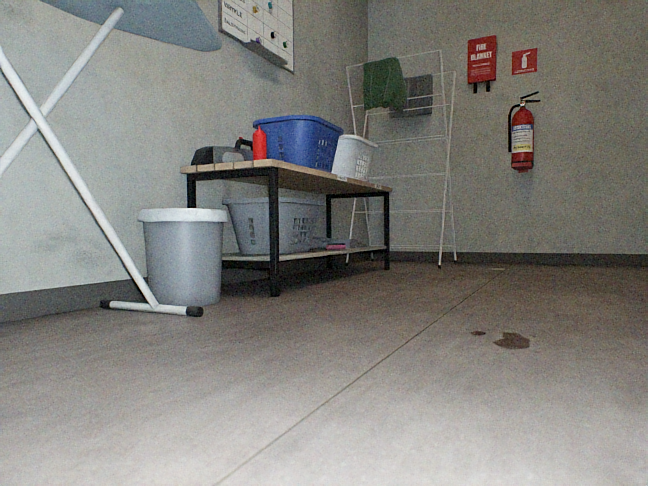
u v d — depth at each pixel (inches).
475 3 126.66
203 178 70.42
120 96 61.74
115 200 61.05
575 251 117.71
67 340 40.41
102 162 59.33
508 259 124.51
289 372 30.49
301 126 79.29
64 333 43.24
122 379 29.49
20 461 19.16
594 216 115.70
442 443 20.24
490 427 21.84
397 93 113.08
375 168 140.48
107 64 60.01
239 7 83.62
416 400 25.31
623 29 112.16
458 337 39.97
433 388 27.20
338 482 17.19
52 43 53.64
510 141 119.68
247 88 86.58
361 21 135.75
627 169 112.46
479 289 71.76
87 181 57.48
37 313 51.98
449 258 131.34
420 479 17.36
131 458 19.21
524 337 39.74
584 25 115.63
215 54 78.58
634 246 112.27
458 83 129.13
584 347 36.42
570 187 117.81
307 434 21.22
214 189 78.39
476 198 127.83
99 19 54.50
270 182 65.16
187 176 71.79
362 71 136.64
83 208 57.01
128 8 51.84
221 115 79.97
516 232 123.61
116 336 41.69
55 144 42.47
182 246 56.42
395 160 137.66
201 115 75.54
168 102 69.22
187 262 56.73
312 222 80.62
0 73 48.76
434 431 21.44
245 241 74.35
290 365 32.07
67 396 26.59
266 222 72.09
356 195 111.01
